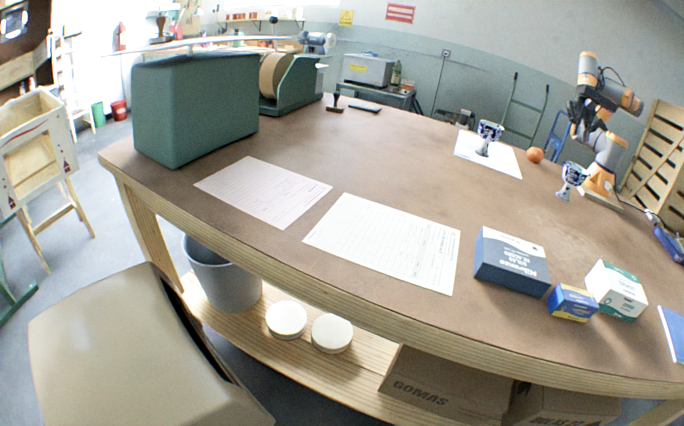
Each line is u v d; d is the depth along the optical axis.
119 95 3.075
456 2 2.063
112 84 2.870
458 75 2.442
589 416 0.426
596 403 0.445
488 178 0.647
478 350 0.282
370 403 0.674
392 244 0.397
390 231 0.421
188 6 3.059
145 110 0.449
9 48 0.910
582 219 0.560
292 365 0.744
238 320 0.837
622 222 0.597
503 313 0.311
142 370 0.275
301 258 0.351
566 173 0.595
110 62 2.662
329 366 0.761
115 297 0.357
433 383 0.583
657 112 1.489
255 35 3.025
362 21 2.511
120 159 0.489
